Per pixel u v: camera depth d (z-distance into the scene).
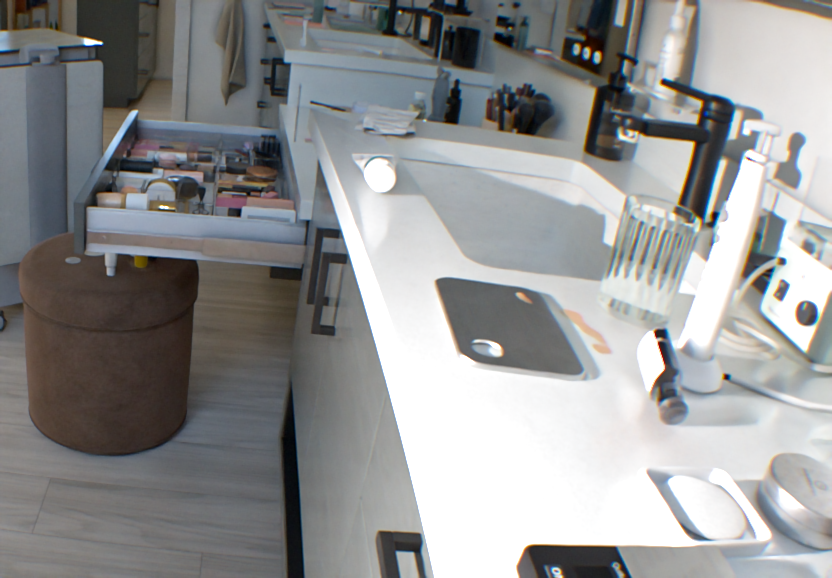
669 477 0.380
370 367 0.700
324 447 0.927
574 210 1.068
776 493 0.345
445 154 1.083
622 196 0.912
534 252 1.125
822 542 0.322
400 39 2.334
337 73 1.876
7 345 2.328
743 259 0.432
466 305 0.575
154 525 1.661
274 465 1.849
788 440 0.419
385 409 0.622
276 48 2.572
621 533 0.352
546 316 0.563
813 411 0.450
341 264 0.918
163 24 5.996
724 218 0.432
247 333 2.426
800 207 0.670
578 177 1.047
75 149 2.111
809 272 0.516
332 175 0.906
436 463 0.408
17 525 1.649
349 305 0.841
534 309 0.573
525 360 0.502
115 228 1.374
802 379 0.492
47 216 2.152
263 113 3.311
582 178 1.038
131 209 1.442
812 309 0.502
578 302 0.599
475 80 1.807
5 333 2.393
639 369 0.502
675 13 0.869
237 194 1.558
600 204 0.984
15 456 1.861
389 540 0.472
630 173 1.015
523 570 0.321
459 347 0.515
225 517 1.686
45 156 2.061
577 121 1.304
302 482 1.093
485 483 0.392
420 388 0.476
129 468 1.832
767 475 0.360
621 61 1.015
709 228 0.816
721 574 0.295
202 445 1.916
